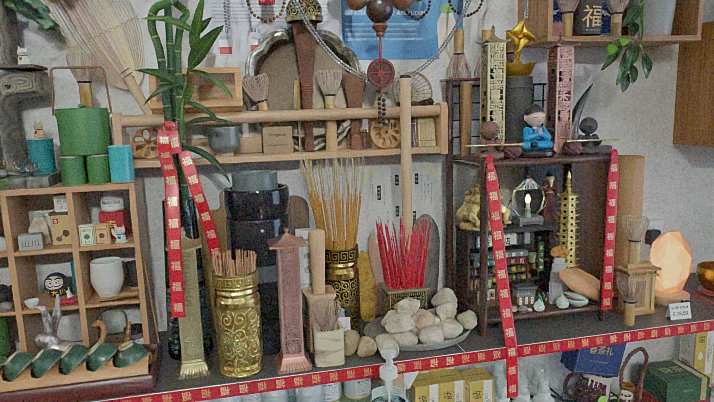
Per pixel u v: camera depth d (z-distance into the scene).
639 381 1.460
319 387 1.171
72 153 1.067
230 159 1.176
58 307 1.055
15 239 1.072
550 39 1.239
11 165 1.072
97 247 1.091
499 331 1.225
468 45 1.340
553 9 1.329
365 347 1.103
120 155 1.072
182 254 1.028
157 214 1.245
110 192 1.133
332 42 1.254
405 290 1.191
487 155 1.150
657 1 1.297
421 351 1.138
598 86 1.433
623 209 1.357
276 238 1.064
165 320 1.286
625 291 1.250
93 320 1.160
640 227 1.370
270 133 1.193
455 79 1.271
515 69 1.236
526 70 1.243
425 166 1.363
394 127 1.282
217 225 1.262
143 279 1.118
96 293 1.170
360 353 1.106
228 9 1.101
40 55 1.145
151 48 1.188
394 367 1.046
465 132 1.257
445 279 1.424
